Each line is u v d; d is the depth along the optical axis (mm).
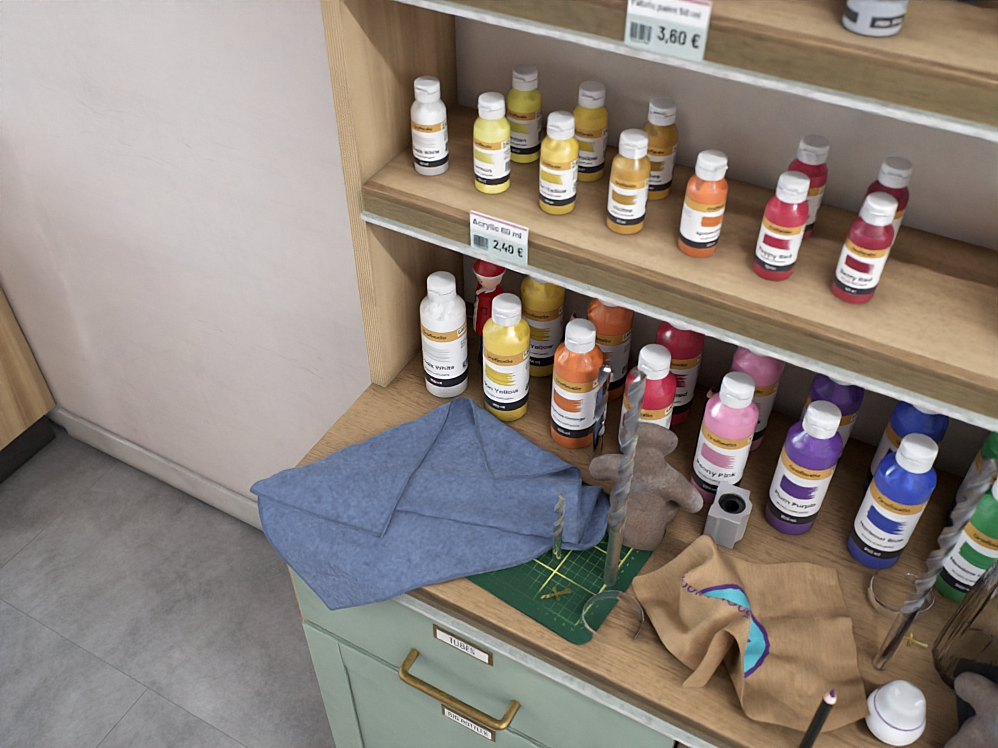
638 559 978
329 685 1260
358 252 1027
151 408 1985
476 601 946
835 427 903
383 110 950
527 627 925
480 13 758
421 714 1175
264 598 1944
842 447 1021
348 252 1353
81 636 1883
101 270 1730
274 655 1852
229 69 1240
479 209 929
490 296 1094
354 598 1011
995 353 777
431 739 1211
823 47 650
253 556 2018
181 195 1465
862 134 873
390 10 902
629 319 1064
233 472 1982
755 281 846
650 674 888
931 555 773
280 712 1768
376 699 1219
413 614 1010
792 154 919
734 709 863
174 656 1851
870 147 876
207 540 2049
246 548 2033
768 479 1057
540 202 924
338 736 1373
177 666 1836
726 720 856
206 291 1600
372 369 1151
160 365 1846
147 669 1831
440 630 999
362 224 996
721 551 988
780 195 796
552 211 918
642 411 989
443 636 1003
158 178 1467
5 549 2034
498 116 895
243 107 1272
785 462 946
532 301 1093
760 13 685
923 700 801
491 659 982
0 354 2028
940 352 779
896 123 851
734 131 934
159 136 1401
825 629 907
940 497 1037
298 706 1776
